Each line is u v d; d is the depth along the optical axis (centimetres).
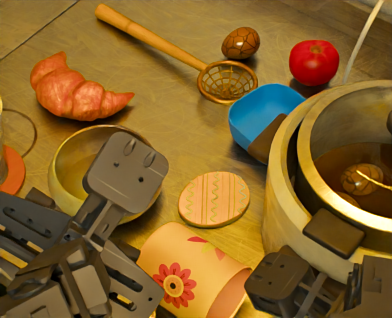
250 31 124.5
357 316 65.4
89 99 115.9
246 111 118.1
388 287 67.3
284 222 93.8
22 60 126.1
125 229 108.7
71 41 128.6
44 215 68.4
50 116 119.7
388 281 67.7
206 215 109.1
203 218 108.9
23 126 118.6
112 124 119.0
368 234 89.9
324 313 77.5
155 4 133.7
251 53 125.0
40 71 118.7
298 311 76.8
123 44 128.4
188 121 119.6
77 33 129.6
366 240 90.7
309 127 95.8
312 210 94.1
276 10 133.3
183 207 109.9
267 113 119.6
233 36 124.2
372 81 100.3
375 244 90.7
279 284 77.9
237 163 115.3
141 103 121.4
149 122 119.3
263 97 118.8
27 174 113.7
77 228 65.8
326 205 91.1
